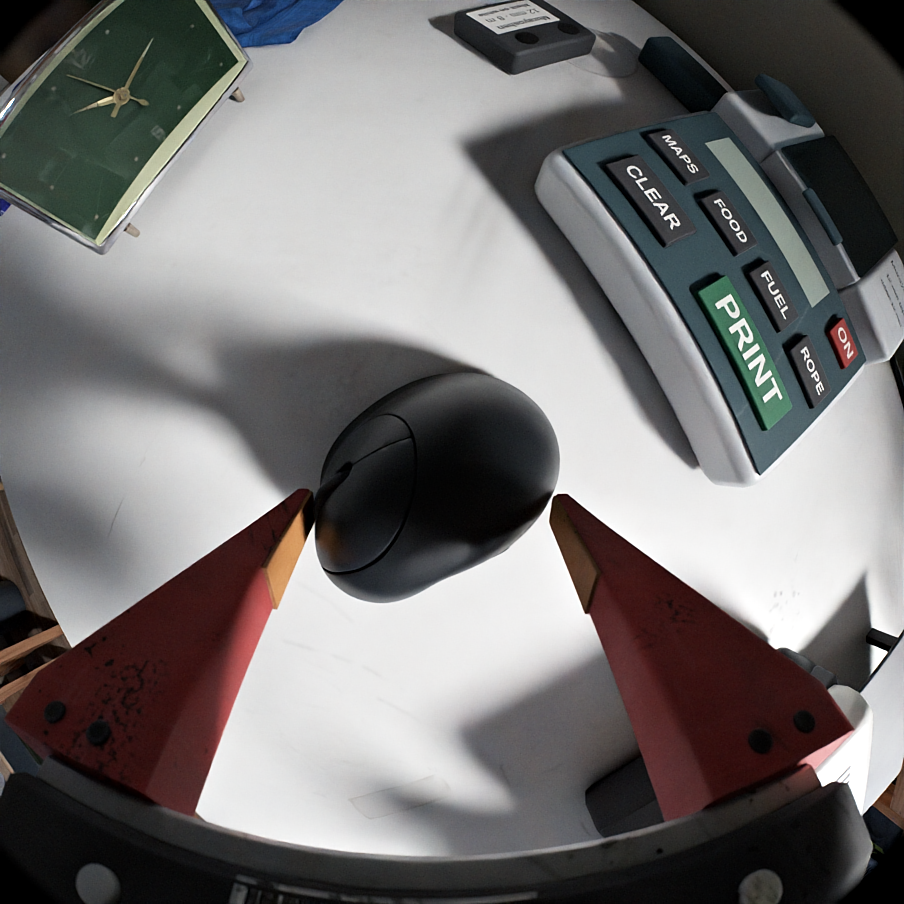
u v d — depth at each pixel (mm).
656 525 163
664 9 162
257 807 159
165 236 160
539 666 162
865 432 167
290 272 161
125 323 159
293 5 156
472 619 162
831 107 118
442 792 161
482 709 162
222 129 161
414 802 161
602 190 125
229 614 66
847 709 94
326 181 162
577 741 162
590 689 163
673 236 122
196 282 160
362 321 162
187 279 160
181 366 160
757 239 126
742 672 51
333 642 161
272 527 97
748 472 128
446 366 162
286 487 161
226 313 161
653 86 166
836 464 166
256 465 160
